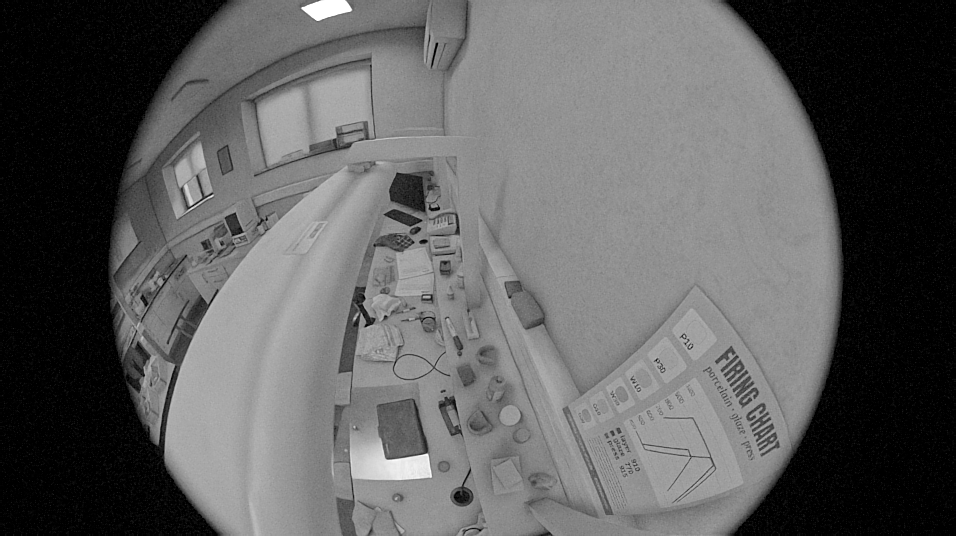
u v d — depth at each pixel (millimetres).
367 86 1481
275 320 102
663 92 108
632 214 202
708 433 78
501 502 302
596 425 229
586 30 147
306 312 117
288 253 155
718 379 90
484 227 812
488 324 731
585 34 154
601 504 161
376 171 419
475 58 607
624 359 230
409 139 392
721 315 100
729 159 73
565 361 379
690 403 112
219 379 54
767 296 55
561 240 360
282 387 74
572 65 209
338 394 647
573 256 332
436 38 652
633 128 165
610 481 168
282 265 142
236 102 774
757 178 51
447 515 363
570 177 303
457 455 534
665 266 167
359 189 312
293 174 1616
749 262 73
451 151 432
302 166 1608
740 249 82
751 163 52
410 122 1702
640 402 172
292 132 1479
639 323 207
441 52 862
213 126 740
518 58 338
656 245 176
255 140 1277
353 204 260
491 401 513
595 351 291
